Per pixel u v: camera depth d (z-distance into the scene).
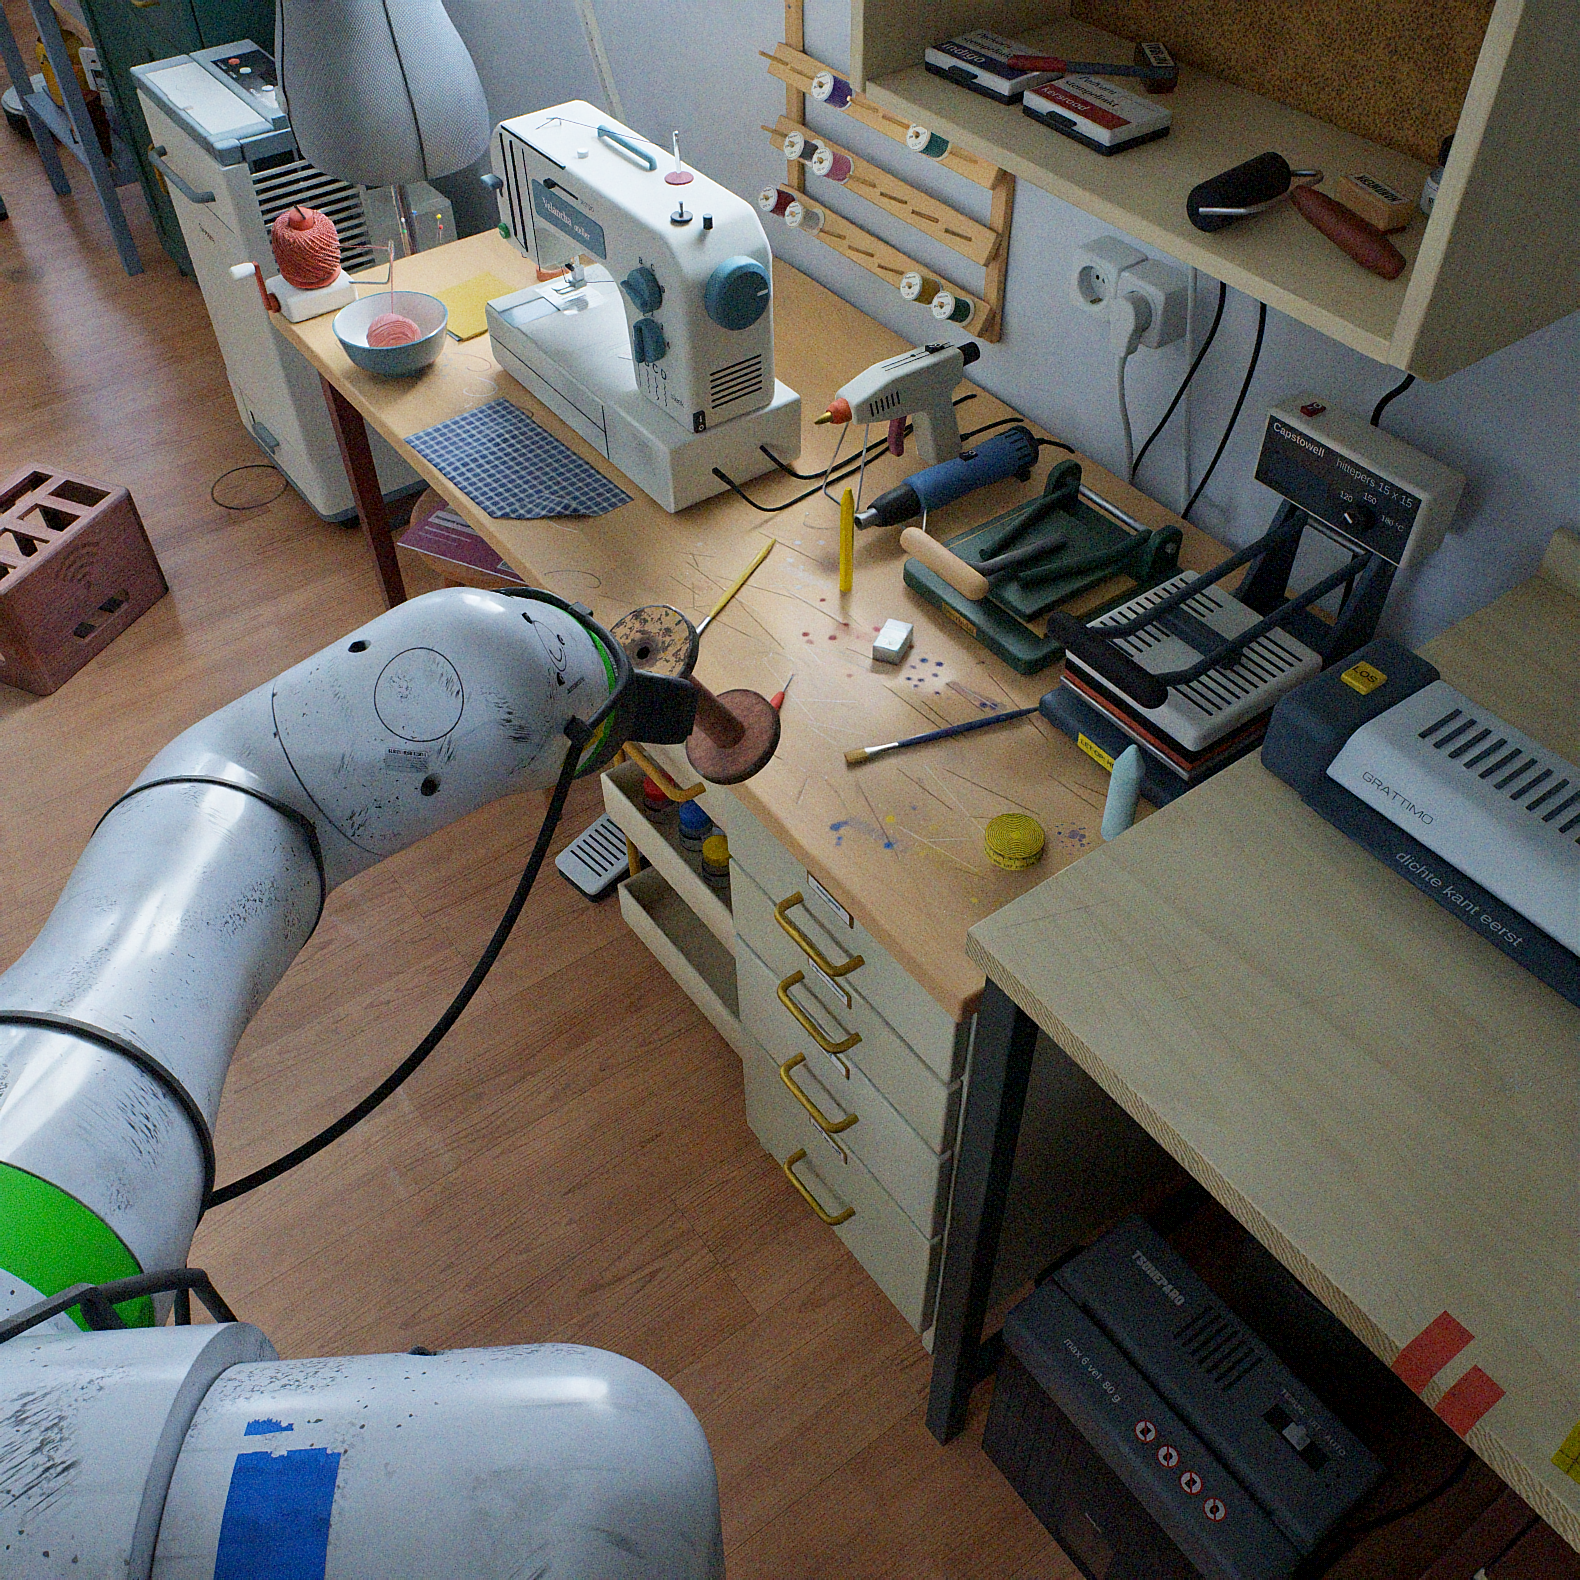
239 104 2.341
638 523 1.575
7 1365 0.352
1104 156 1.187
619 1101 1.940
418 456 1.669
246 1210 1.841
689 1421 0.356
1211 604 1.314
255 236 2.334
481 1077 1.969
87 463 2.969
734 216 1.426
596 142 1.535
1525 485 1.239
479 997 2.058
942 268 1.734
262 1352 0.397
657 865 1.810
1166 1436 1.305
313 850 0.681
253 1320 1.743
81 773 2.369
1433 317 0.958
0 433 3.048
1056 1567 1.548
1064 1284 1.402
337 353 1.823
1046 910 1.002
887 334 1.836
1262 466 1.317
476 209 2.761
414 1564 0.318
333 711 0.680
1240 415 1.460
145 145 3.169
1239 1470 1.283
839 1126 1.482
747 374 1.516
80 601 2.496
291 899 0.652
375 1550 0.320
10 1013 0.487
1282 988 0.956
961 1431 1.639
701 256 1.408
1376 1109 0.894
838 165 1.721
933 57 1.294
